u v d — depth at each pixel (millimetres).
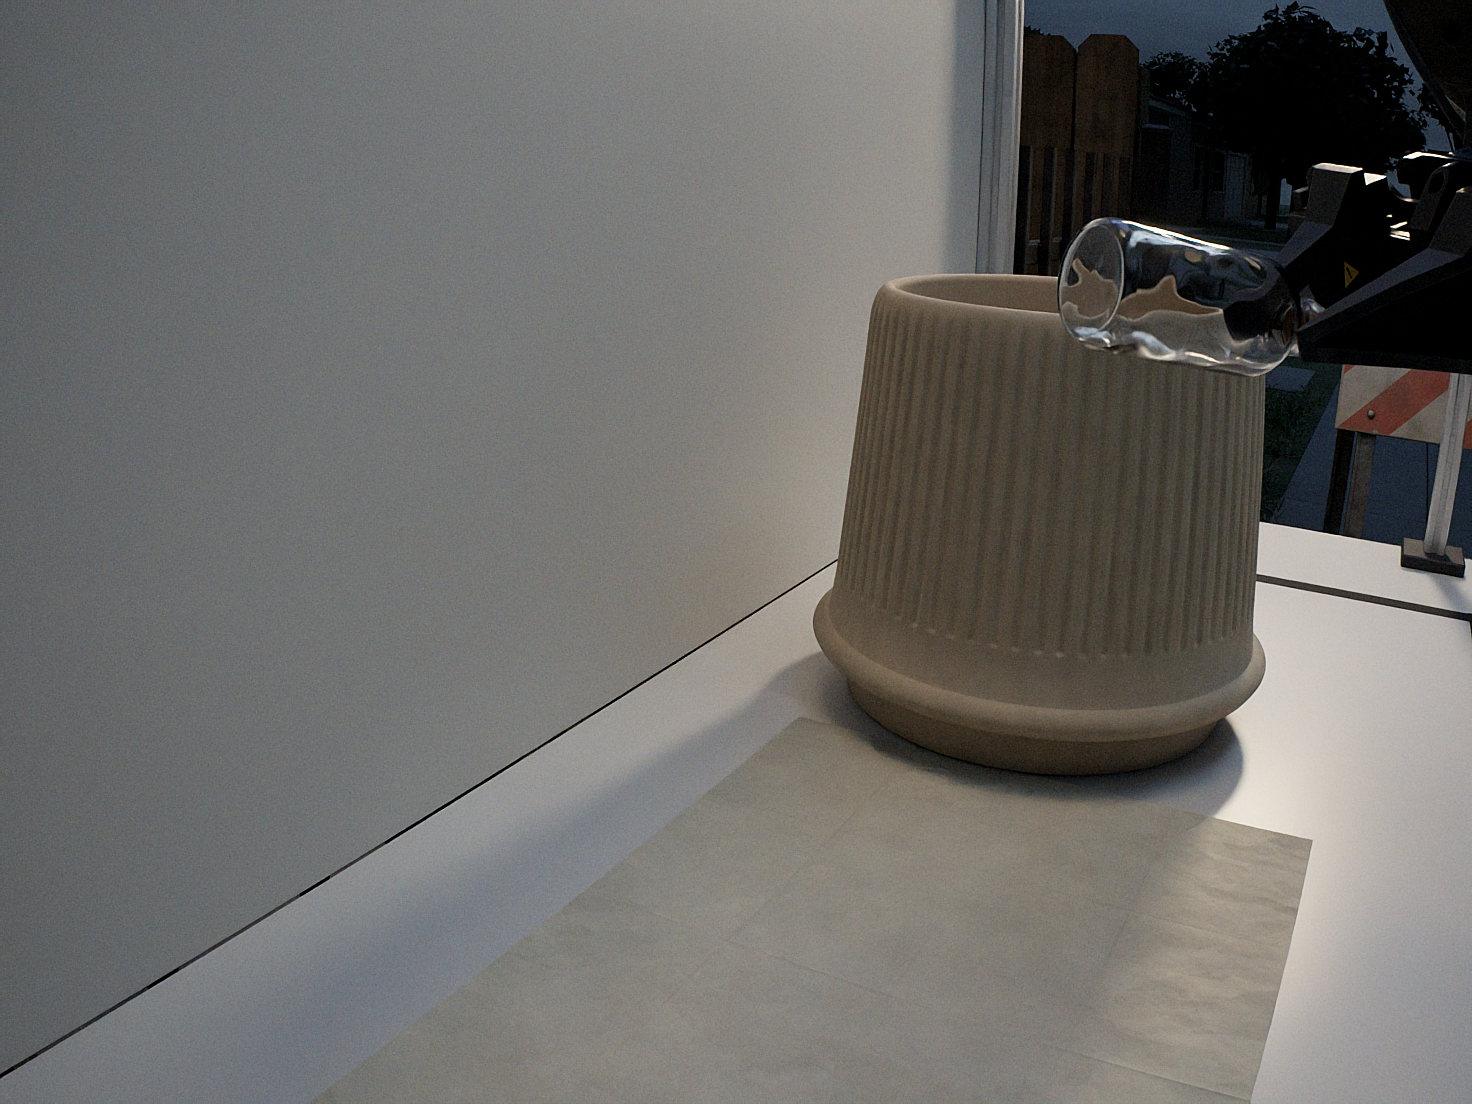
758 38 736
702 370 751
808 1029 449
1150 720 607
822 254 866
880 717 695
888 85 917
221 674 467
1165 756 648
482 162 546
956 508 615
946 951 496
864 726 700
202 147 412
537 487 629
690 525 772
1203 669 623
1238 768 647
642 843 578
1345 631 842
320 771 525
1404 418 2025
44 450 379
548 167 587
